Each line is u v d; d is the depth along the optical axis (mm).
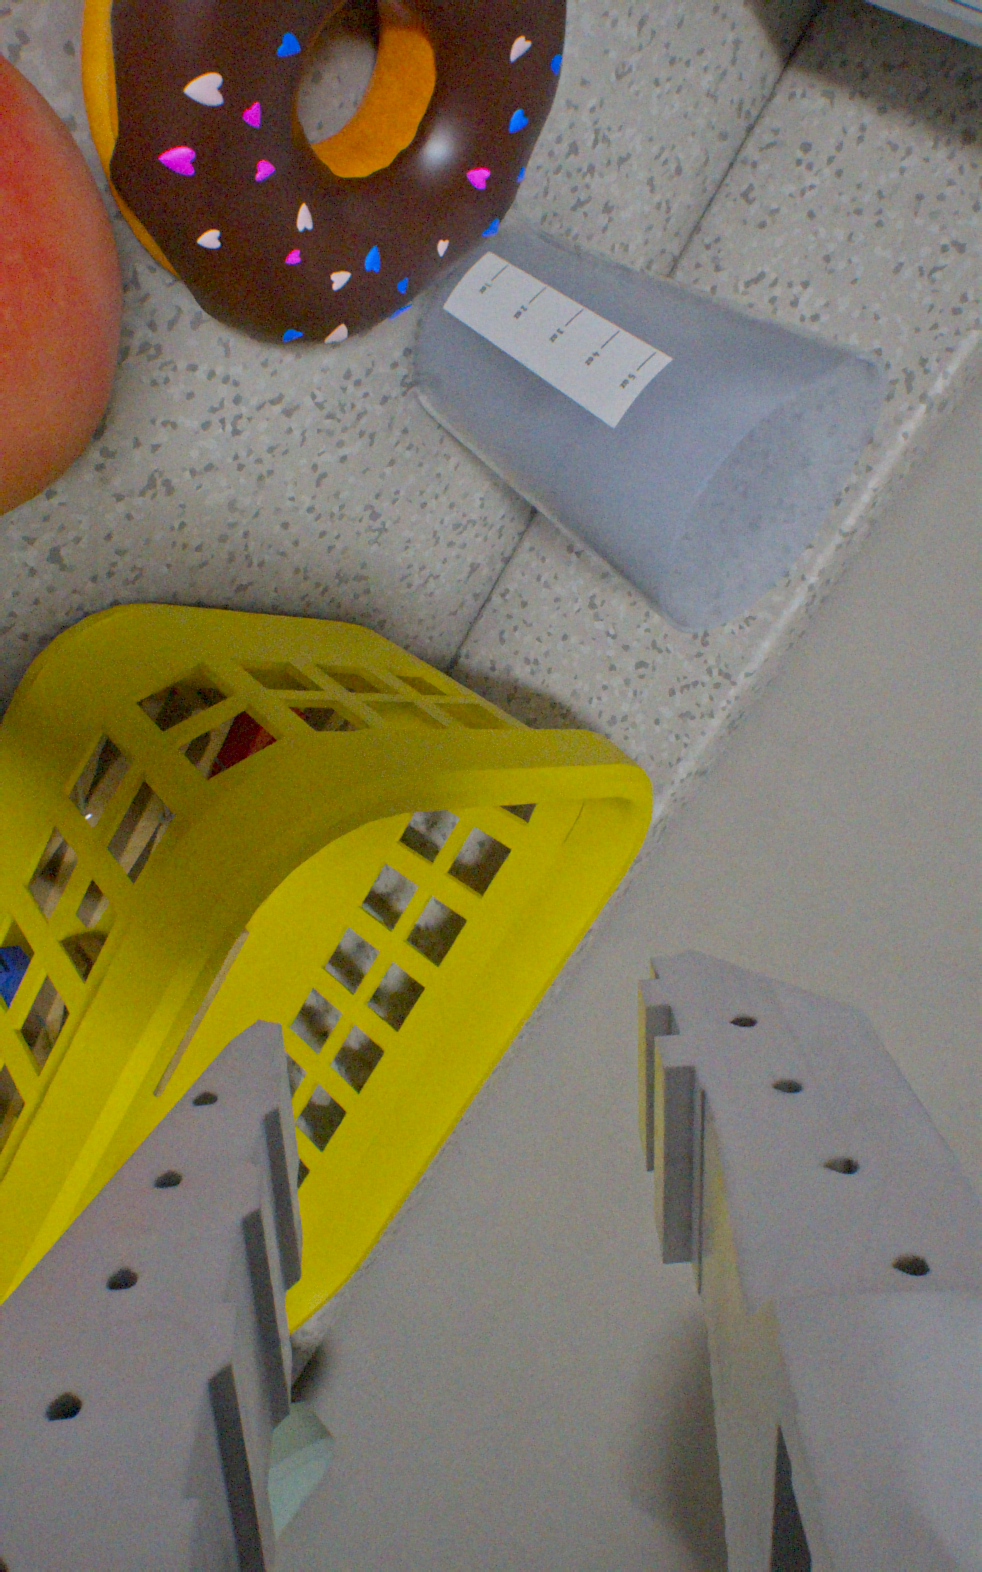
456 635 427
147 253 265
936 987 370
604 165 337
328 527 353
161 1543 61
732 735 392
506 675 420
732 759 403
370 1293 498
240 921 252
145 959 258
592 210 344
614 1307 435
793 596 364
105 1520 63
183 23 205
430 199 260
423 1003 410
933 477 364
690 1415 421
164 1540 62
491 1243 464
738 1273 75
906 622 370
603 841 370
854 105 348
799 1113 91
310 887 427
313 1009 475
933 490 364
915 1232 78
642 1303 429
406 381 338
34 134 173
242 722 361
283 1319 94
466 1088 405
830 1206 80
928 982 371
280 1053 108
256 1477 79
